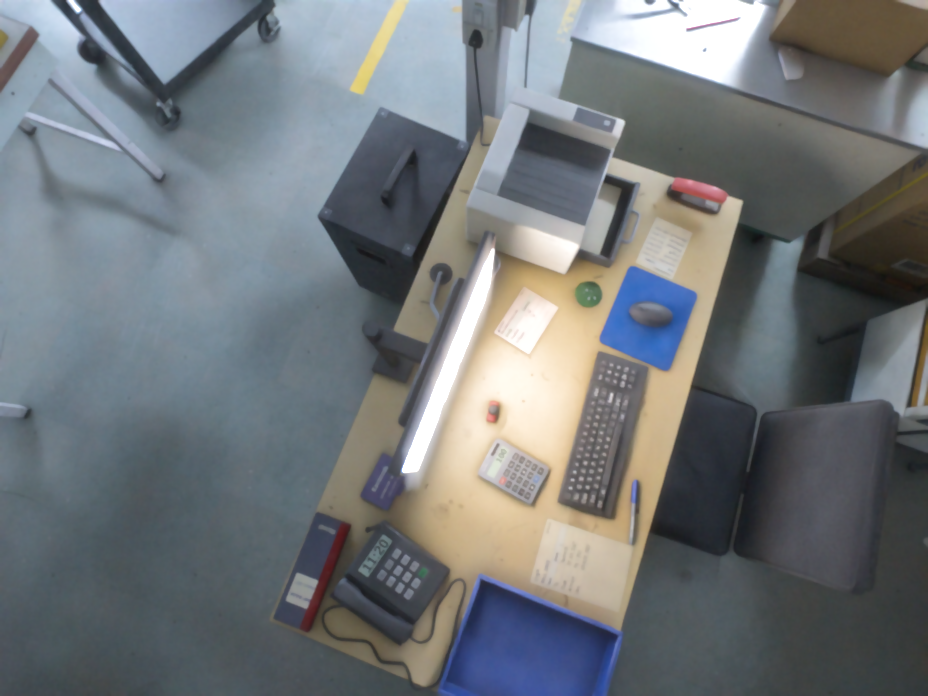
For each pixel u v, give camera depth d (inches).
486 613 45.13
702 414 60.97
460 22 95.30
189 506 75.77
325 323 82.16
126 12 86.23
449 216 53.84
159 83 81.63
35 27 94.62
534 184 48.33
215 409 79.00
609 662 43.07
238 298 83.04
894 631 72.42
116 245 85.01
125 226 85.78
